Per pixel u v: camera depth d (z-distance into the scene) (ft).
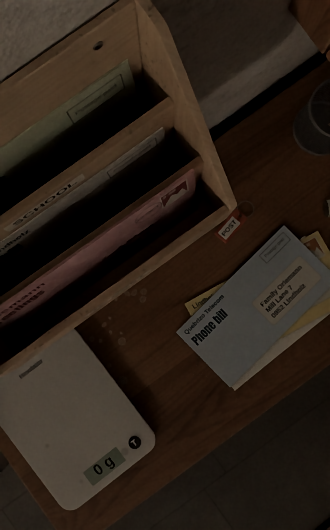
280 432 5.170
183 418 2.581
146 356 2.596
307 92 2.660
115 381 2.542
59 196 1.407
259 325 2.583
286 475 5.145
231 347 2.578
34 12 0.951
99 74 1.277
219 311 2.587
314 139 2.638
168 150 1.739
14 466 2.571
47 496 2.564
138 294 2.611
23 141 1.312
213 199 1.692
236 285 2.593
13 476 5.148
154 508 5.132
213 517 5.126
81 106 1.341
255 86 2.518
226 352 2.577
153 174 1.697
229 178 2.639
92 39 1.111
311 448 5.158
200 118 1.284
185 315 2.606
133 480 2.567
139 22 1.161
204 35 1.557
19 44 1.009
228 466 5.151
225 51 1.801
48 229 1.549
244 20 1.656
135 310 2.607
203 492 5.138
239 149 2.646
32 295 1.492
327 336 2.600
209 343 2.579
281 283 2.593
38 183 1.558
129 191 1.693
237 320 2.585
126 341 2.600
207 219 1.573
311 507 5.130
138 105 1.529
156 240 1.801
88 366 2.536
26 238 1.507
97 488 2.507
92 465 2.511
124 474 2.568
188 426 2.579
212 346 2.578
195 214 1.805
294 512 5.128
